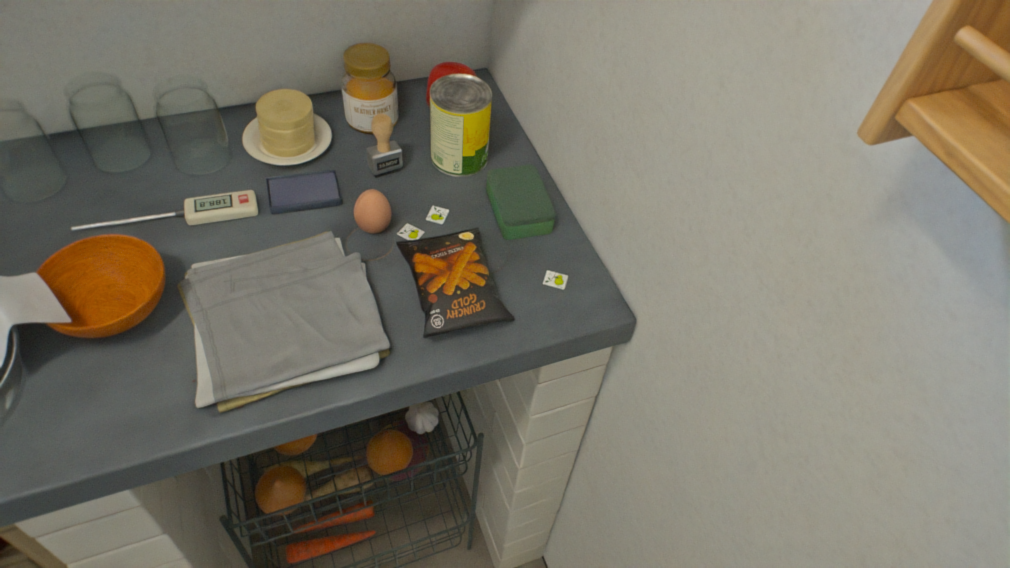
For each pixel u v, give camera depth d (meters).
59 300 0.722
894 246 0.445
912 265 0.436
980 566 0.442
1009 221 0.299
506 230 0.841
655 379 0.797
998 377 0.399
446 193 0.897
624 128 0.728
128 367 0.708
